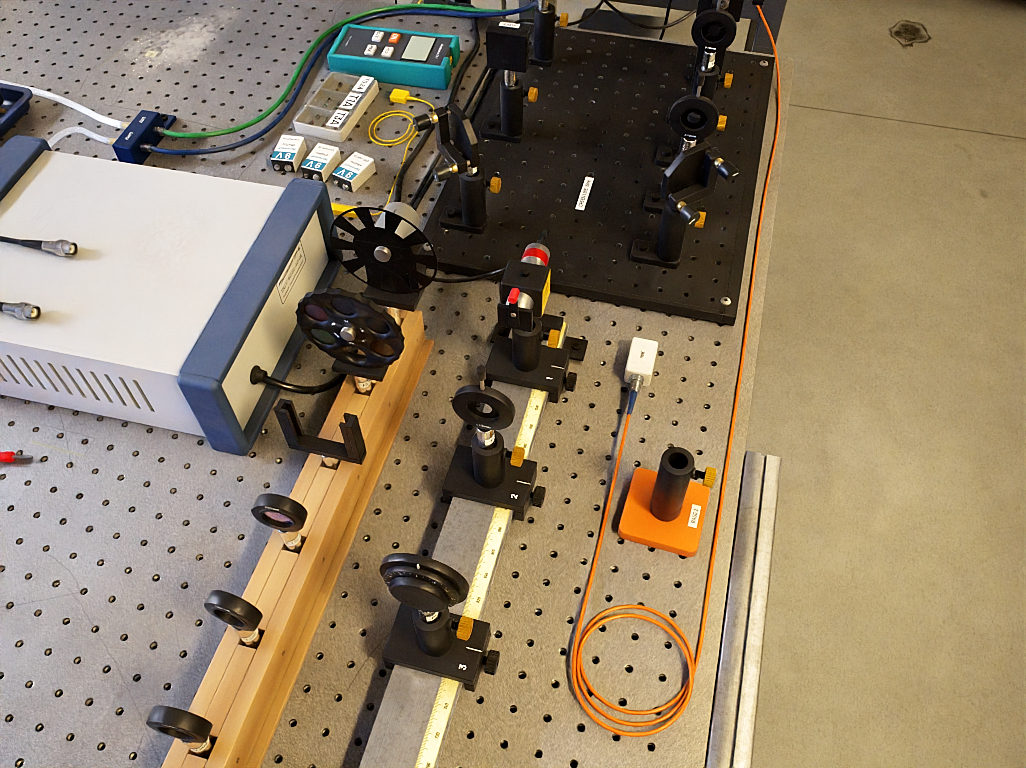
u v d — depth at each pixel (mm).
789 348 1969
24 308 720
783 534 1695
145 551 710
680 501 683
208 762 569
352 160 972
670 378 806
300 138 996
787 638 1572
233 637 619
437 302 867
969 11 2768
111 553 710
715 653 653
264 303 733
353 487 710
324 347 712
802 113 2474
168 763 569
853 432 1832
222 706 590
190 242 781
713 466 749
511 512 697
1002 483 1754
